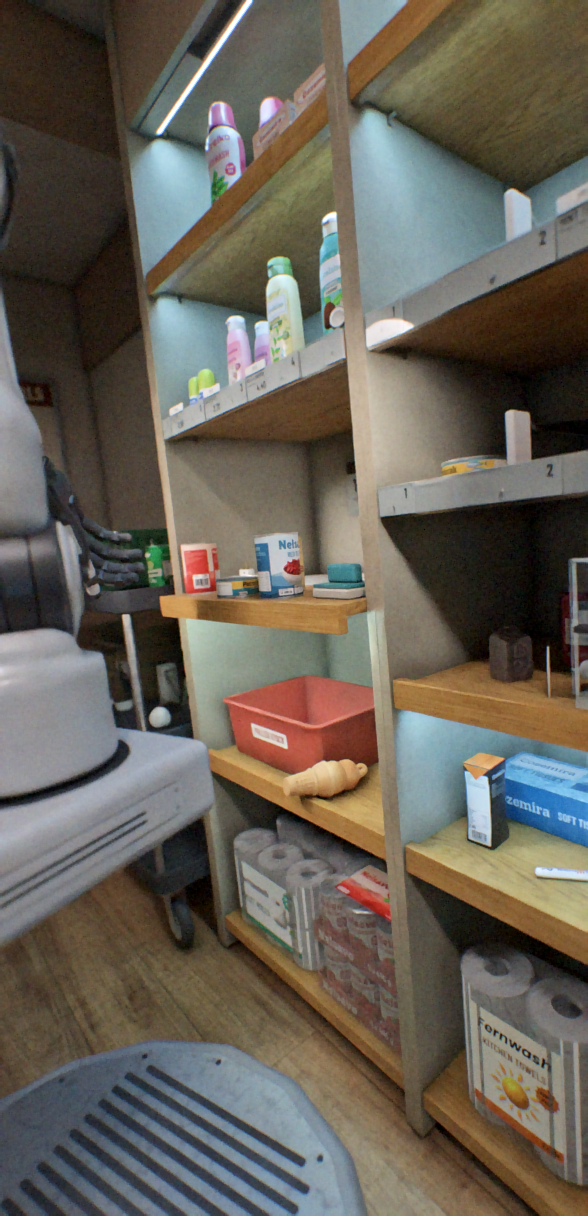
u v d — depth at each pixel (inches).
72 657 19.50
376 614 32.12
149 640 69.48
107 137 56.46
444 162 33.01
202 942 57.09
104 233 85.38
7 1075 44.07
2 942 15.68
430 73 27.44
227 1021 47.28
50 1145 28.32
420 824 34.62
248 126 47.46
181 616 46.43
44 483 18.92
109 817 18.57
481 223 35.58
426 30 24.48
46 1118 29.72
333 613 31.57
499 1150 32.24
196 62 39.88
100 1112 29.78
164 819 20.50
